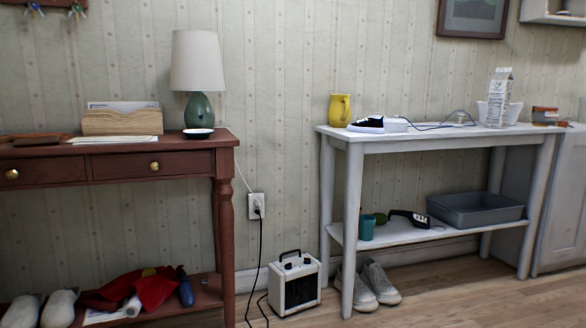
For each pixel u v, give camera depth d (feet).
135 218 4.908
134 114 4.343
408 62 5.722
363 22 5.327
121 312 4.292
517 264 6.512
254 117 5.122
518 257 6.483
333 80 5.382
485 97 6.379
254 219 5.479
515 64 6.429
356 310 5.291
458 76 6.092
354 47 5.370
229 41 4.782
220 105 4.932
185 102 4.777
